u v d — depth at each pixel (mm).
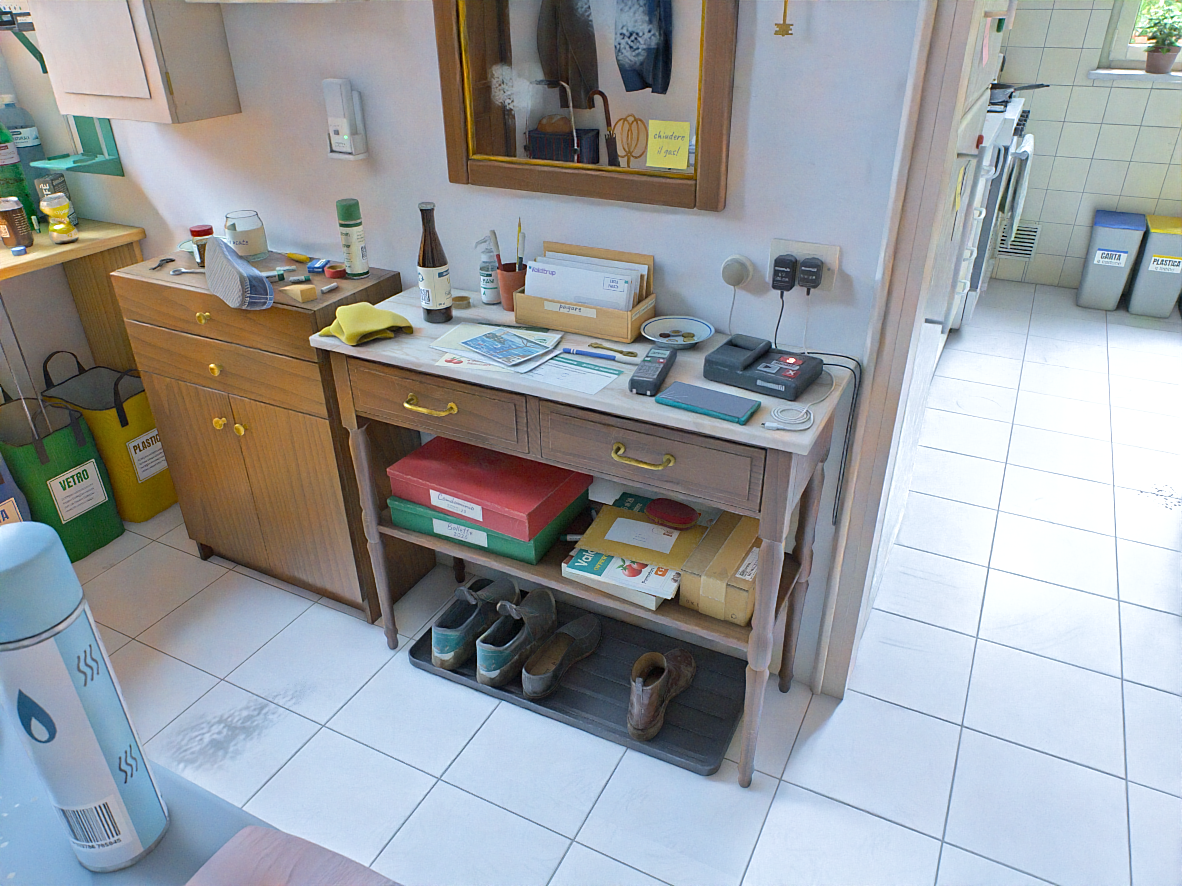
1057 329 3707
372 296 1828
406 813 1622
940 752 1730
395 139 1756
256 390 1859
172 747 1768
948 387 3216
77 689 486
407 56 1656
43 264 2037
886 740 1759
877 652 1984
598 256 1636
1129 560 2275
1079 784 1659
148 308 1907
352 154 1771
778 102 1378
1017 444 2830
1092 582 2197
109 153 2178
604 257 1631
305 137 1863
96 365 2597
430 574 2263
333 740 1778
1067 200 4014
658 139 1484
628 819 1604
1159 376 3276
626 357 1478
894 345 1455
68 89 1865
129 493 2434
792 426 1275
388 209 1846
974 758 1716
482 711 1842
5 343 2364
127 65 1750
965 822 1589
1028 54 3831
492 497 1669
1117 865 1509
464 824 1599
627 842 1562
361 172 1835
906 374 1501
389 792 1664
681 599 1578
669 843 1559
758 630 1454
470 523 1716
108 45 1750
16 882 544
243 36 1818
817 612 1797
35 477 2182
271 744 1771
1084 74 3769
